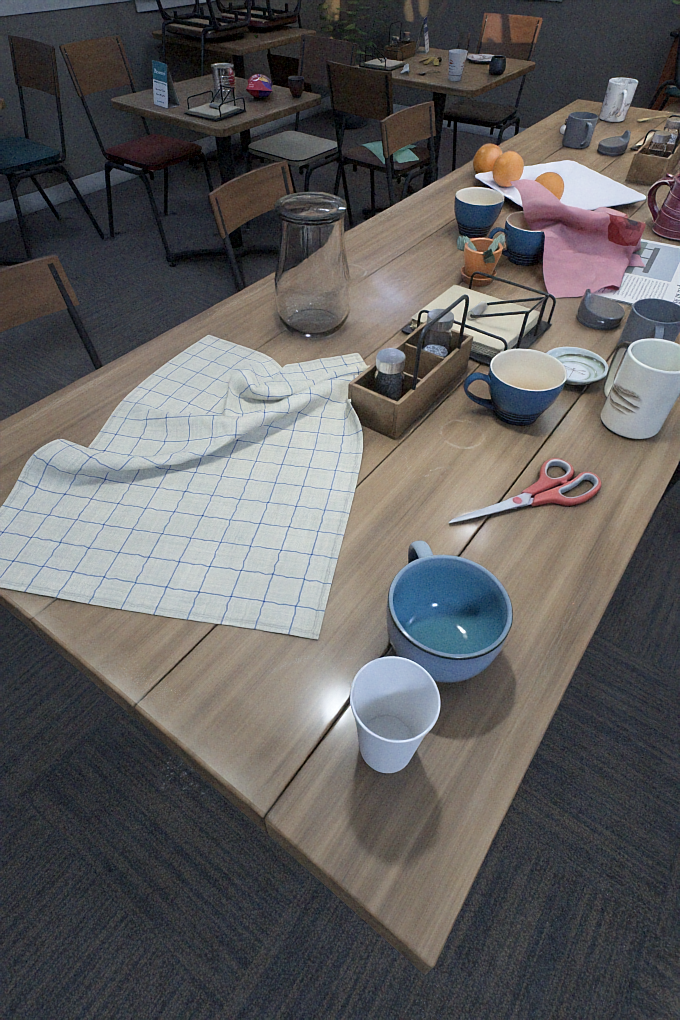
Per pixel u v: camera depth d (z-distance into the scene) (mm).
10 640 1628
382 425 807
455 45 4669
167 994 1122
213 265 3240
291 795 493
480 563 663
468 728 533
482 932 1189
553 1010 1113
